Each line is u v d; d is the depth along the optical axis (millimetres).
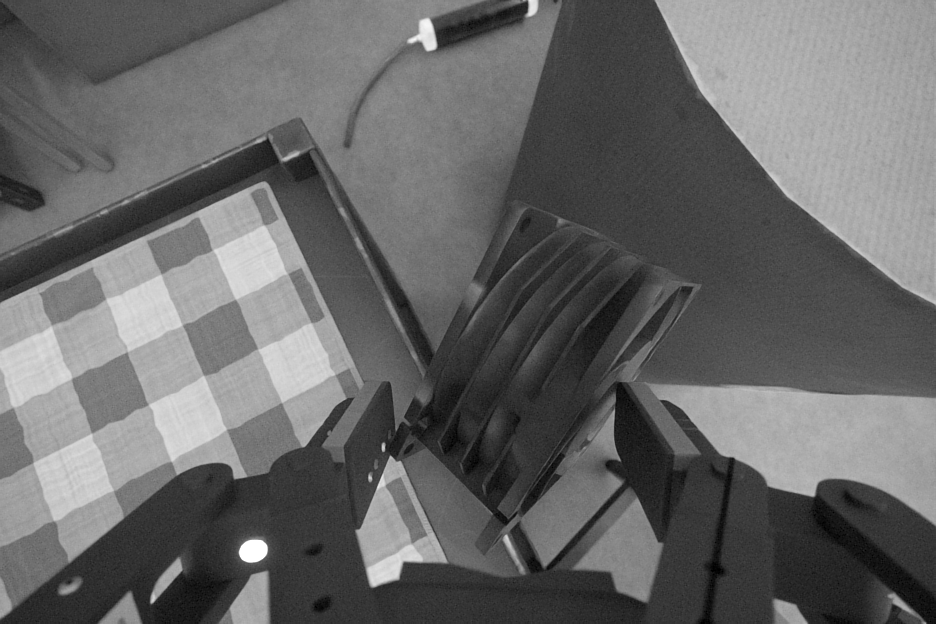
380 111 961
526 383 100
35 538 232
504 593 59
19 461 238
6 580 229
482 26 956
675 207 290
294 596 53
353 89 969
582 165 378
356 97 966
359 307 252
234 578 85
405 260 910
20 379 245
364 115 960
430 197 931
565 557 699
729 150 228
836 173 217
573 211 433
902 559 61
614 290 96
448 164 942
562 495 839
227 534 82
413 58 981
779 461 849
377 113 960
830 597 72
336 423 113
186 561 83
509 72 976
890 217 213
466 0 1003
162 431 240
